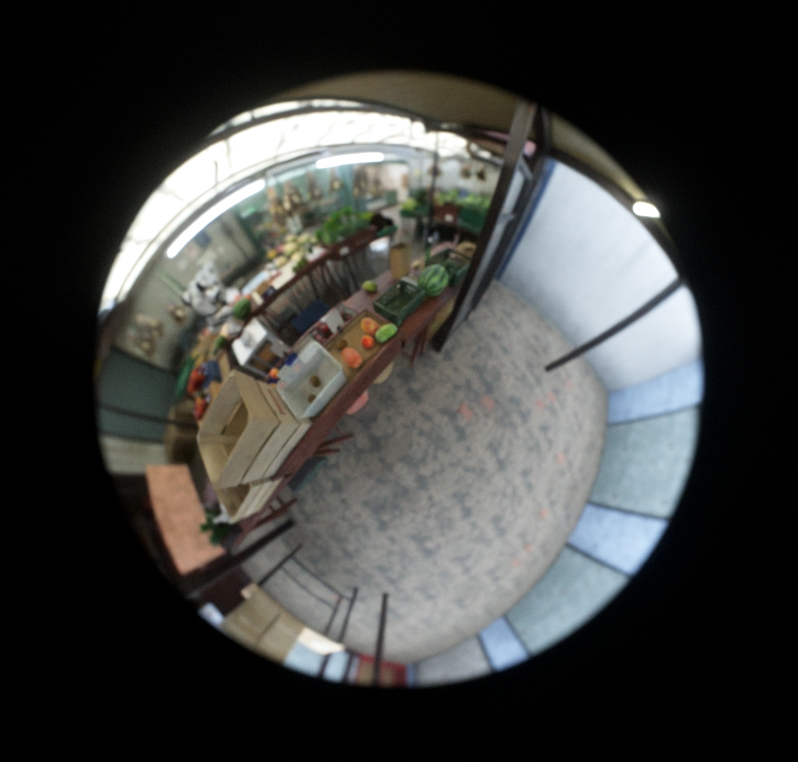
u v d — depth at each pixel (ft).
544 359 6.025
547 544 2.807
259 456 1.304
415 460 4.849
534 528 3.361
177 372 6.343
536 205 2.760
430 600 2.449
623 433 2.875
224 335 3.118
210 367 2.650
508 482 4.340
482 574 2.837
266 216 8.807
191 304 1.297
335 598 2.384
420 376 5.839
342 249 4.746
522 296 7.445
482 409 5.353
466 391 5.602
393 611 2.174
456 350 6.182
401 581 3.009
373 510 4.246
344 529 3.933
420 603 2.392
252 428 1.054
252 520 1.665
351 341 2.679
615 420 3.852
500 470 4.536
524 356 6.078
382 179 13.234
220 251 5.926
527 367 5.886
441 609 2.112
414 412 5.400
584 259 2.849
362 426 5.265
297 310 7.293
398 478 4.650
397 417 5.355
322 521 4.000
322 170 7.146
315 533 3.775
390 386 5.729
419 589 2.787
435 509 4.214
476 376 5.790
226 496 1.346
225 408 1.261
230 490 1.527
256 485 1.446
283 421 1.470
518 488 4.194
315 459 4.462
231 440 1.457
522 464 4.517
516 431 4.987
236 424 1.519
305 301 7.506
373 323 2.534
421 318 3.141
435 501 4.321
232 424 1.447
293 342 6.548
